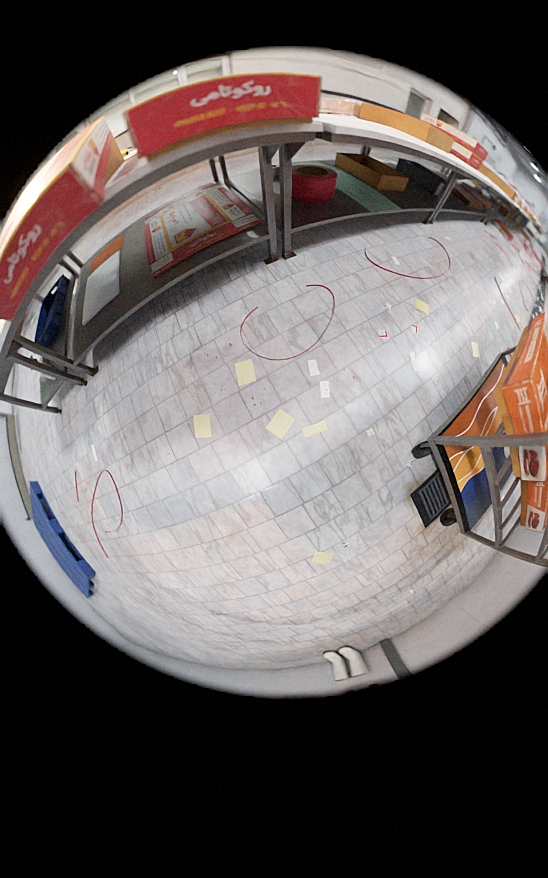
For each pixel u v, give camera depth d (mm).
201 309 1026
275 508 788
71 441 810
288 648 428
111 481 774
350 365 950
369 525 757
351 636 465
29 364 405
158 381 927
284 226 862
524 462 283
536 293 1278
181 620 479
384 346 976
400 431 872
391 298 1051
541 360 264
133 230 984
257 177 1100
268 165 510
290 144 412
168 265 844
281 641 469
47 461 729
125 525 705
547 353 271
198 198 1029
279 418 885
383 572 665
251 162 1611
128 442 842
